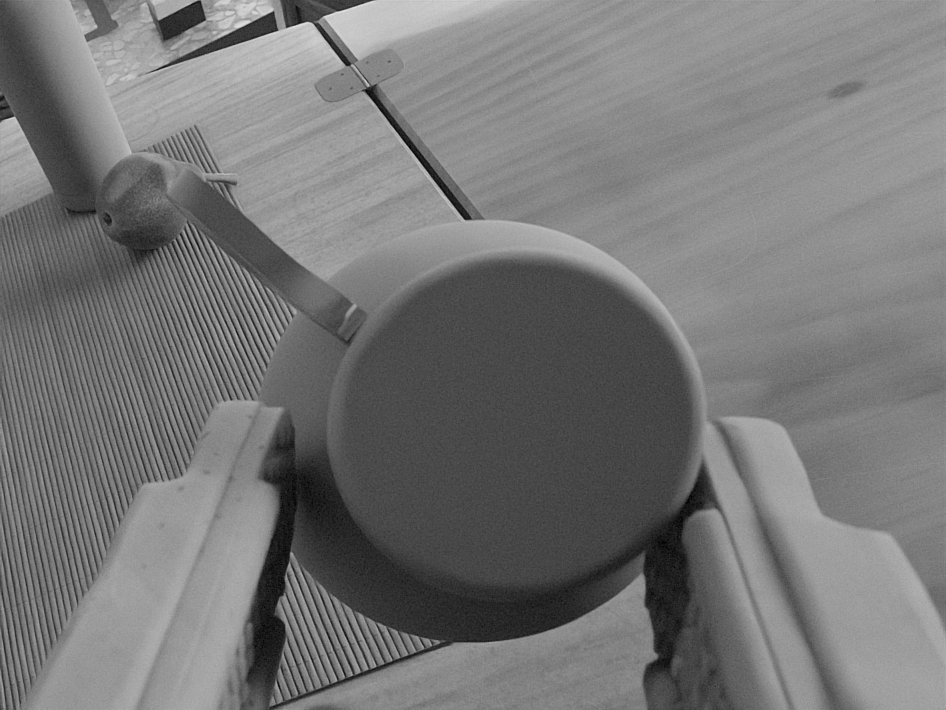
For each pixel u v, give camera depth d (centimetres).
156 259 66.1
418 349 10.1
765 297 48.4
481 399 9.9
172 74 79.0
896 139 50.8
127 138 76.2
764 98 55.5
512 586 10.0
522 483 9.9
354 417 10.3
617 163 56.7
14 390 63.8
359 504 10.3
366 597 14.0
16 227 74.1
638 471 9.6
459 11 70.1
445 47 68.4
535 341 9.7
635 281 13.0
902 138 50.7
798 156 52.4
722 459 9.8
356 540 13.2
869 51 54.7
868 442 42.6
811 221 49.9
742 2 60.4
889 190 49.3
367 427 10.3
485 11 69.0
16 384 64.1
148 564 9.5
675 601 10.4
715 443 10.1
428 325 10.0
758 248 50.1
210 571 9.3
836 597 7.8
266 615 11.6
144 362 61.0
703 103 56.9
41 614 52.9
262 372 57.0
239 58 76.8
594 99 60.3
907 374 43.7
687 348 9.4
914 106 51.6
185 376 59.0
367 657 44.9
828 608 7.7
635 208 54.4
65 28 60.3
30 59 60.3
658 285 51.0
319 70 72.2
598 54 62.4
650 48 61.0
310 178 65.7
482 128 62.4
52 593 53.4
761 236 50.4
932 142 49.9
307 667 45.7
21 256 71.8
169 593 9.0
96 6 140.1
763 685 7.3
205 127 73.3
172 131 74.5
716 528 8.9
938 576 38.7
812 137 52.8
